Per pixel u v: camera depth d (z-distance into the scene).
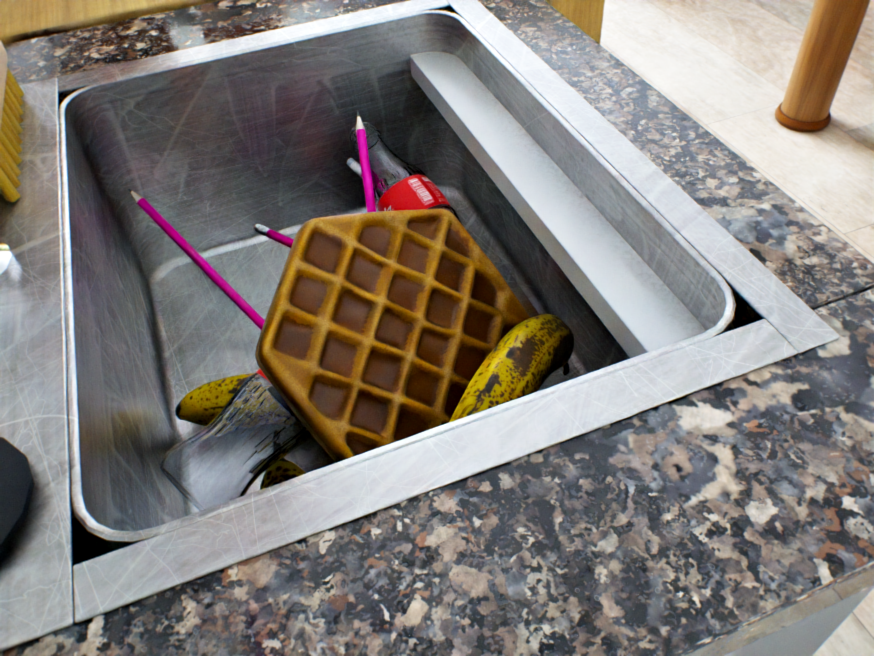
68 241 0.384
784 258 0.347
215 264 0.621
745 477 0.267
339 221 0.438
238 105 0.553
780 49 2.250
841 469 0.267
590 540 0.253
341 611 0.241
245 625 0.239
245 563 0.255
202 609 0.244
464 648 0.230
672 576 0.243
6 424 0.301
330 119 0.590
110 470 0.325
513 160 0.468
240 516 0.265
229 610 0.243
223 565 0.252
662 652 0.226
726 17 2.422
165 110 0.535
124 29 0.570
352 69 0.567
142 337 0.501
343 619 0.239
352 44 0.554
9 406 0.307
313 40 0.541
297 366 0.404
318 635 0.236
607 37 2.370
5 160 0.419
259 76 0.544
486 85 0.534
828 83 1.834
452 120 0.525
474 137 0.492
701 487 0.265
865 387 0.292
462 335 0.462
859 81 2.093
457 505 0.266
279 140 0.585
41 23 0.587
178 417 0.489
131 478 0.355
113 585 0.249
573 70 0.485
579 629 0.233
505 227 0.589
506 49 0.507
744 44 2.285
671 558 0.247
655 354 0.308
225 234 0.626
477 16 0.546
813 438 0.277
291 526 0.261
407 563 0.251
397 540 0.257
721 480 0.267
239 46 0.534
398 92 0.596
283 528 0.261
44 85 0.508
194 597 0.247
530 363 0.412
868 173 1.791
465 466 0.275
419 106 0.612
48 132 0.463
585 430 0.283
